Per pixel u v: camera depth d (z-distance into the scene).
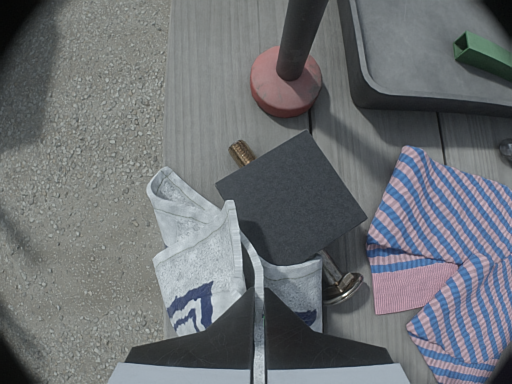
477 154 0.256
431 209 0.238
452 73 0.262
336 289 0.200
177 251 0.196
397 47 0.261
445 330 0.222
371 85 0.203
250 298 0.115
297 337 0.083
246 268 0.176
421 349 0.226
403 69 0.258
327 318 0.228
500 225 0.244
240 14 0.259
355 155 0.248
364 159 0.248
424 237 0.233
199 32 0.254
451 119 0.259
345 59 0.260
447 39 0.268
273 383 0.062
